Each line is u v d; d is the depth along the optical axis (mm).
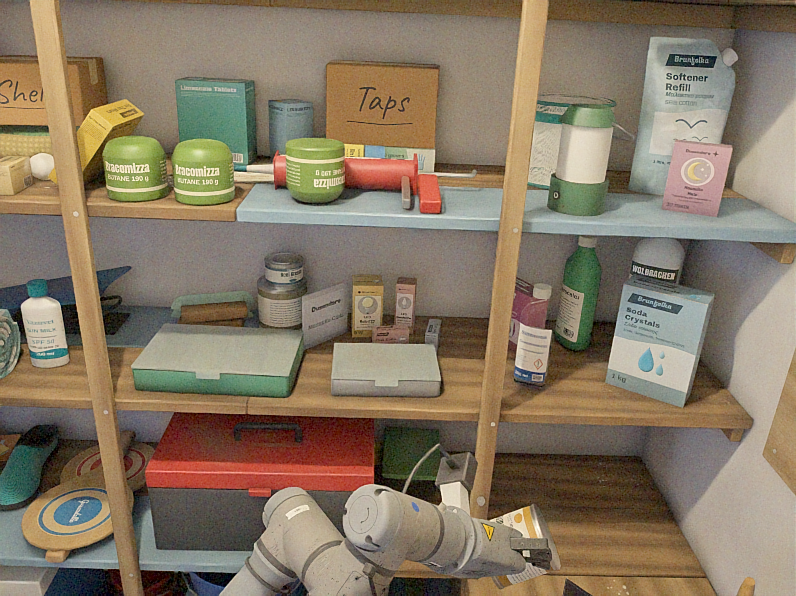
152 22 1248
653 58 1120
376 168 1089
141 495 1442
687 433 1404
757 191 1171
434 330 1318
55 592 1381
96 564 1266
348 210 1011
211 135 1234
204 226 1406
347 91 1192
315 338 1325
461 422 1603
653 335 1166
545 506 1464
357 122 1212
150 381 1143
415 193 1107
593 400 1187
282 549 738
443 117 1322
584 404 1173
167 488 1238
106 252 1426
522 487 1516
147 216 999
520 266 1447
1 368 1168
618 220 1023
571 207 1035
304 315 1283
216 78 1252
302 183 999
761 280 1149
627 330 1191
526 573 868
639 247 1288
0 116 1103
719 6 1226
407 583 1678
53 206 991
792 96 1077
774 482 1090
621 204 1113
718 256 1301
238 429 1306
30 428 1600
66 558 1265
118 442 1142
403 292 1367
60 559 1242
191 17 1246
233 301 1388
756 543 1134
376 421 1600
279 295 1333
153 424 1598
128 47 1265
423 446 1527
